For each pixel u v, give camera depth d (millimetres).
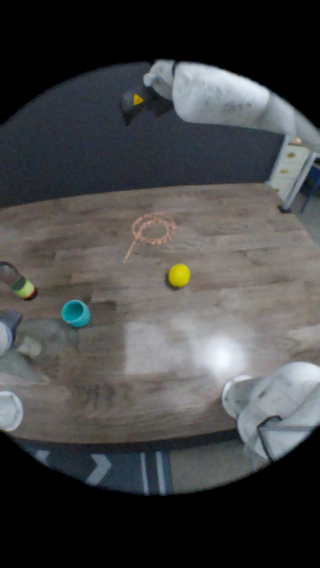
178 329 627
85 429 475
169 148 890
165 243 837
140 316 655
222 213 937
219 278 730
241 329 619
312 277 719
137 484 883
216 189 1052
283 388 268
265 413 248
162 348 595
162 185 1060
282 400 253
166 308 668
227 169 1004
